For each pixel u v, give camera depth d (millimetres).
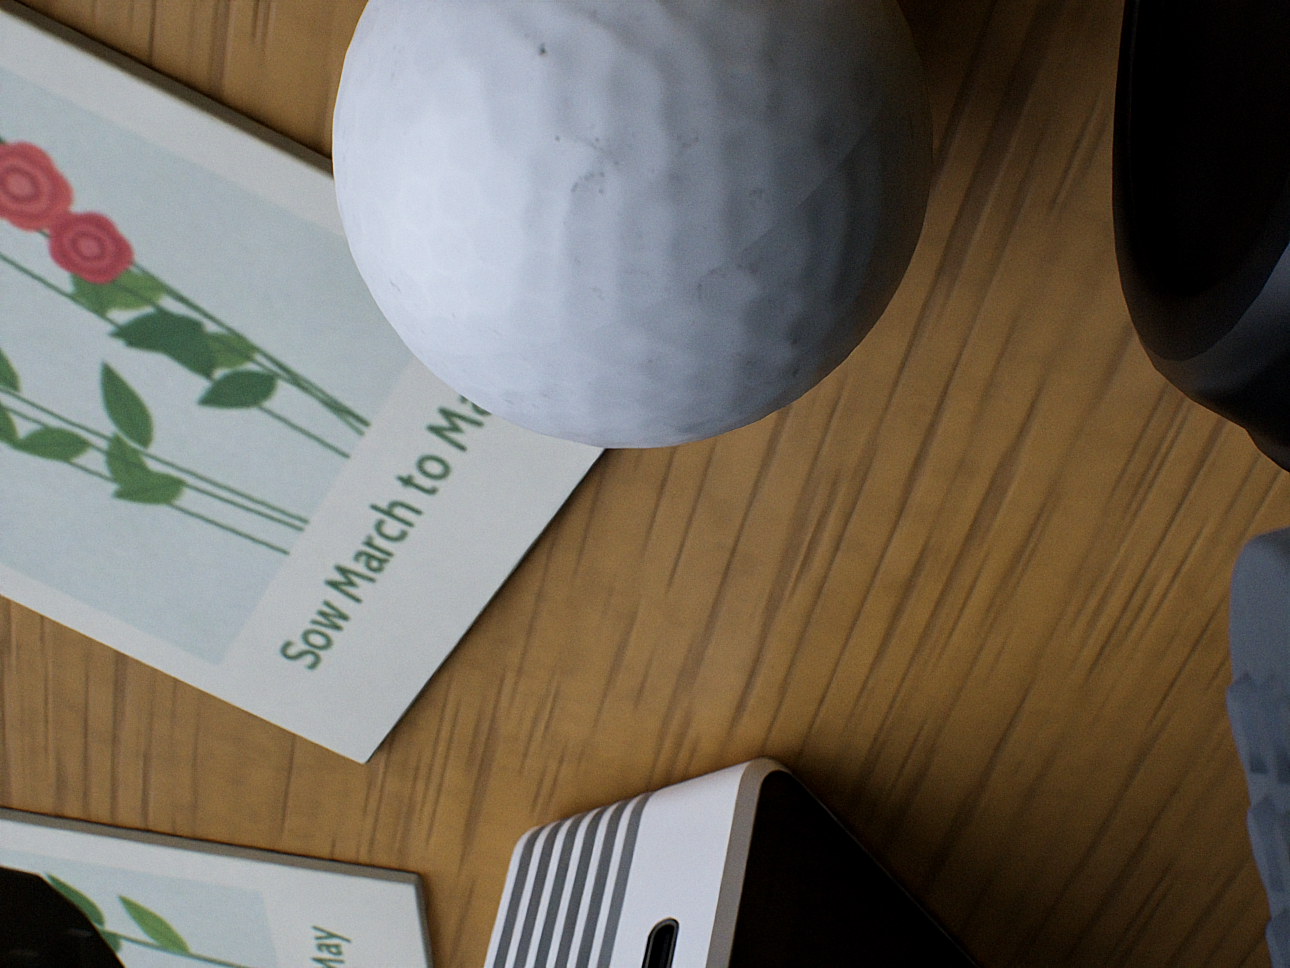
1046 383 203
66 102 196
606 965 234
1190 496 210
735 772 241
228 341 213
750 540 223
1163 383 201
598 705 245
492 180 147
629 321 149
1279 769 60
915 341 202
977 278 196
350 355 212
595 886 242
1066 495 212
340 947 284
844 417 210
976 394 206
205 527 232
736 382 155
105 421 223
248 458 224
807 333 154
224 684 250
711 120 145
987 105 184
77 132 198
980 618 226
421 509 225
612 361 151
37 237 208
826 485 217
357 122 154
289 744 259
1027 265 194
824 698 238
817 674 236
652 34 145
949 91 183
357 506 226
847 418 210
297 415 218
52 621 251
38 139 199
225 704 256
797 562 225
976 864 254
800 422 212
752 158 146
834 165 149
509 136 146
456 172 148
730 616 232
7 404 224
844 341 159
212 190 200
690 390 154
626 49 144
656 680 241
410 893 272
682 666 238
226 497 228
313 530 229
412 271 153
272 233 203
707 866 233
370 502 225
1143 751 236
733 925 227
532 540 225
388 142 151
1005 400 205
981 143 186
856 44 151
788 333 153
